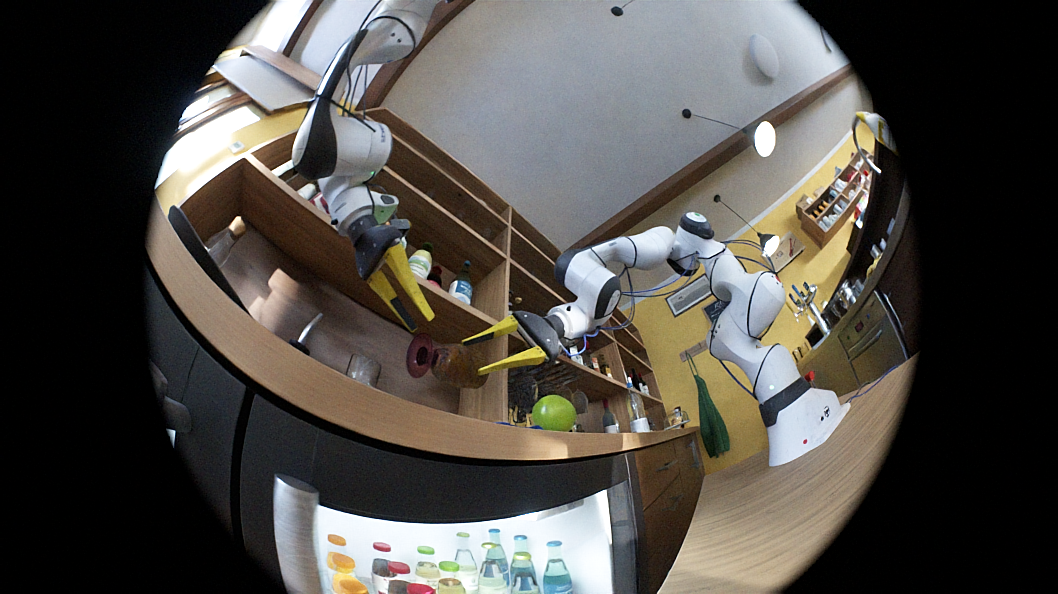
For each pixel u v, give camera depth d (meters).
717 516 0.126
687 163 1.514
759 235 1.251
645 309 2.658
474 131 1.353
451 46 0.841
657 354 2.259
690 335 2.070
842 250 0.752
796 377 0.200
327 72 0.116
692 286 2.293
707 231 0.522
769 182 1.471
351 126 0.192
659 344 2.300
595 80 1.093
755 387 0.280
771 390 0.233
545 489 0.179
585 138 1.432
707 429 1.418
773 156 1.228
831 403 0.111
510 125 1.346
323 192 0.258
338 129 0.172
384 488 0.088
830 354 0.432
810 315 1.035
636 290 2.683
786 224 1.490
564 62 1.000
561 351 0.533
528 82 1.113
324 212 0.426
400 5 0.103
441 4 0.505
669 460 0.581
